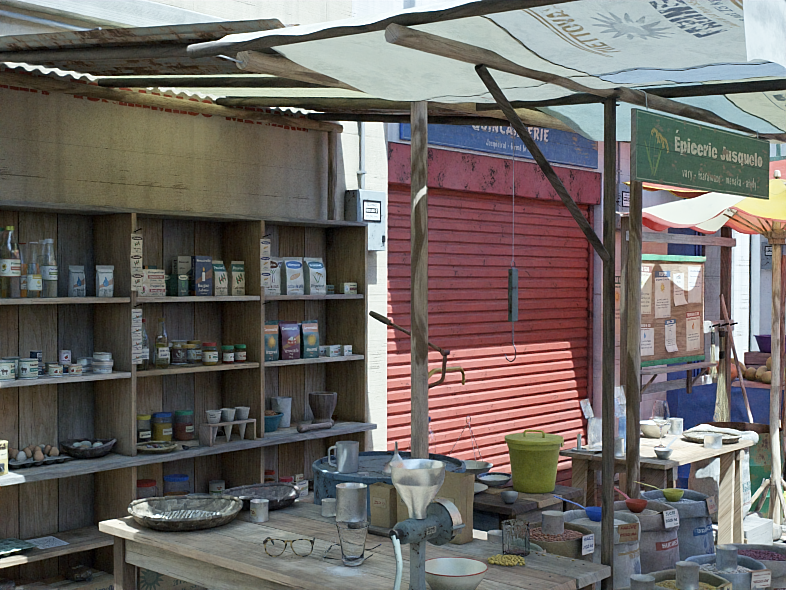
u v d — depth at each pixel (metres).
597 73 2.591
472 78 2.640
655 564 3.875
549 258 7.600
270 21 2.700
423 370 3.379
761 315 13.171
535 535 3.533
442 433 6.705
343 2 5.858
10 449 4.303
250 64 2.839
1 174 4.373
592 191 7.856
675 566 3.914
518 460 4.233
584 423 7.960
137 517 3.246
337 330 5.681
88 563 4.666
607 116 2.863
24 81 4.342
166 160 4.988
